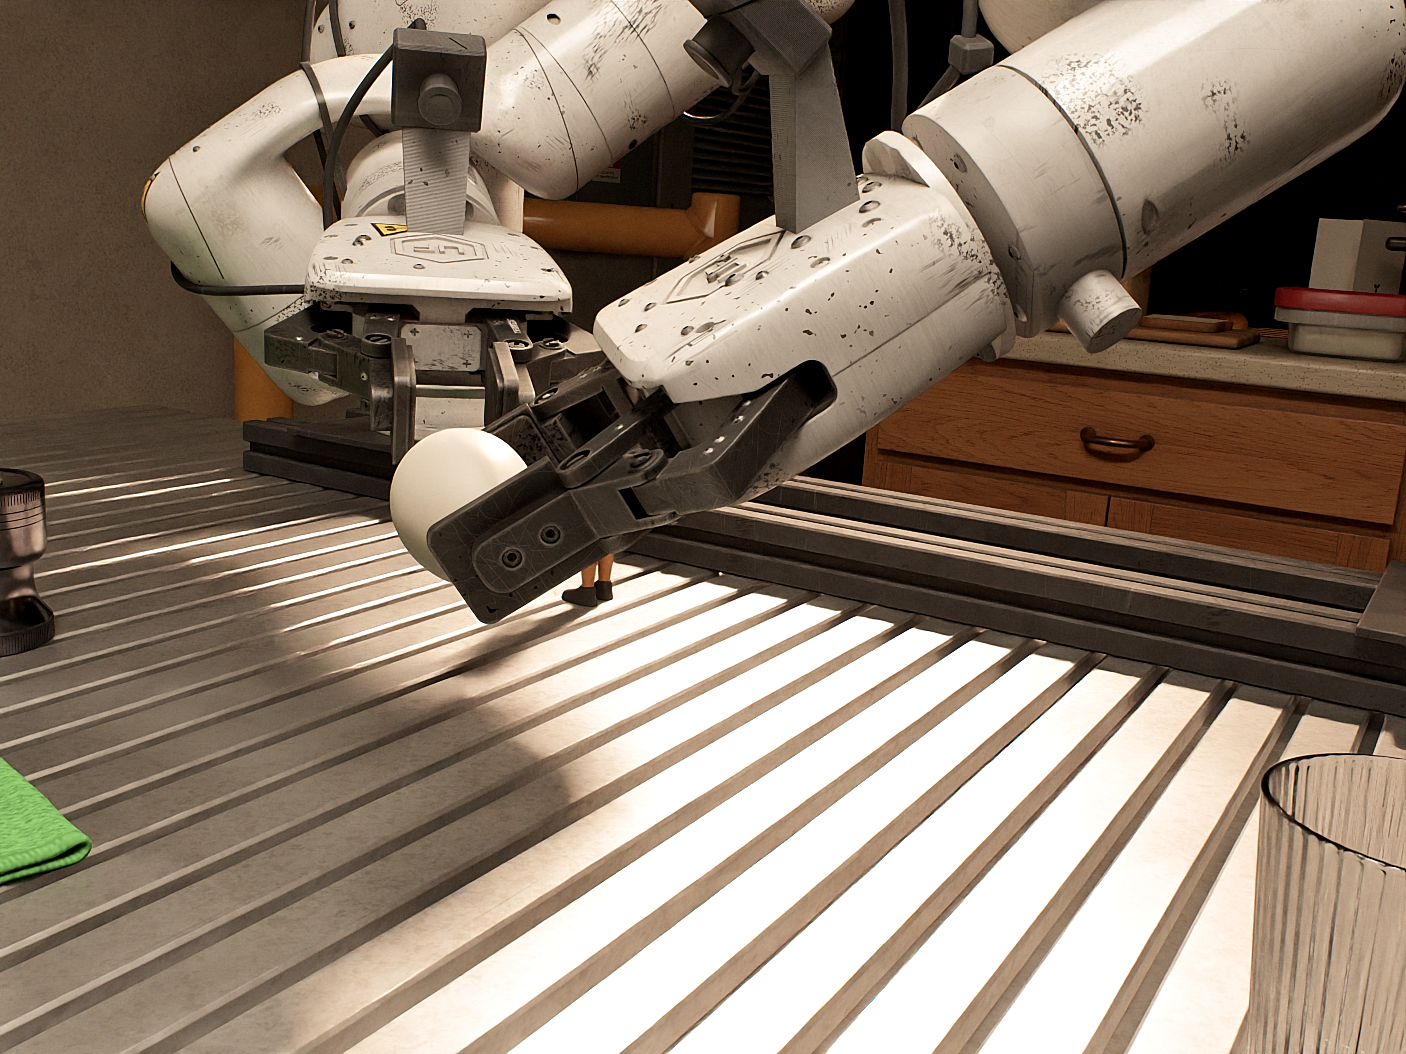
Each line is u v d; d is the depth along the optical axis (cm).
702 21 68.9
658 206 348.4
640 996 39.9
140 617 71.8
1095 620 75.9
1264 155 38.3
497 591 36.6
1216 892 48.6
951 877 48.6
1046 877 48.9
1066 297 38.6
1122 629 74.7
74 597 74.1
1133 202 37.6
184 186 63.8
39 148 204.4
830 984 41.2
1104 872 52.2
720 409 37.3
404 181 56.0
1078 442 181.1
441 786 53.3
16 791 48.7
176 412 135.0
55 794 50.5
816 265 35.8
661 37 68.5
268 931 42.1
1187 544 85.5
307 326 50.7
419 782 53.5
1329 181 694.5
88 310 215.8
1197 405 172.6
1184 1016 40.6
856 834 51.4
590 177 71.8
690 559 88.5
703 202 216.4
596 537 36.8
